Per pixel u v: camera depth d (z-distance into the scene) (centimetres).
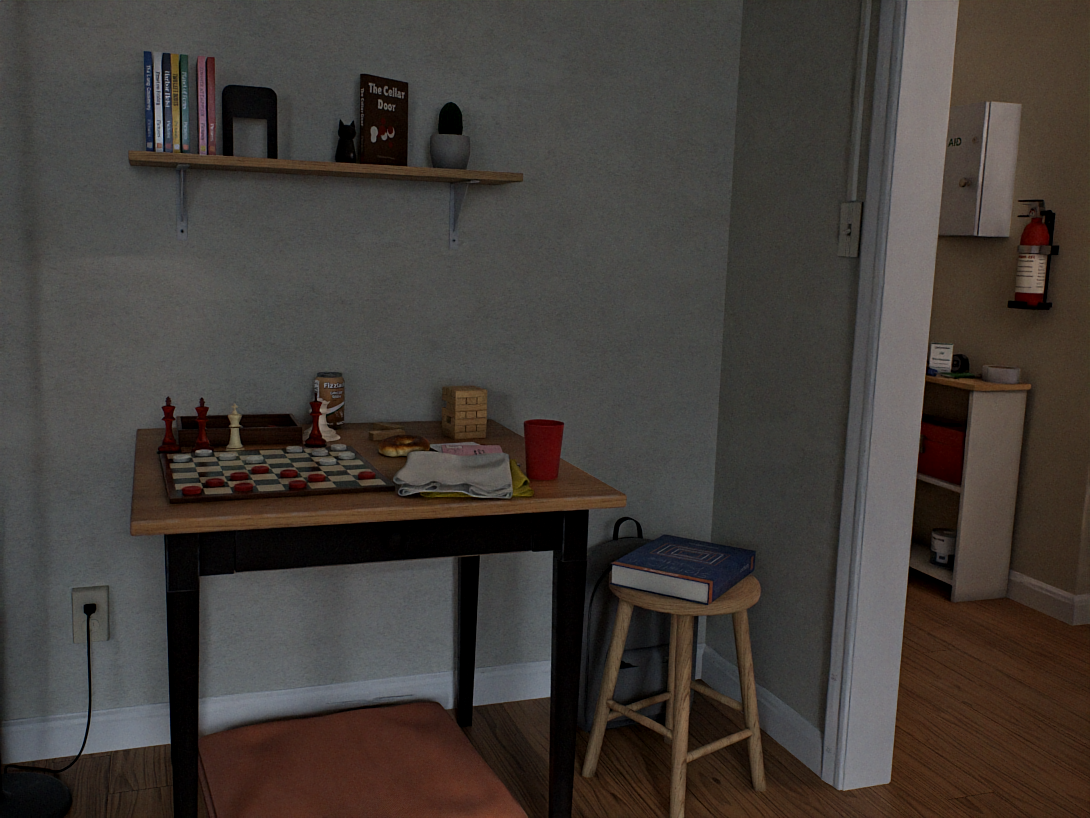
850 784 232.0
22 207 217.9
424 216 245.5
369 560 175.3
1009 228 363.7
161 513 161.2
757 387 260.9
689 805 223.3
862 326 219.7
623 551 252.5
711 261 272.0
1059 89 342.9
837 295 229.8
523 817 200.6
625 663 250.1
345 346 244.0
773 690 257.0
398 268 245.4
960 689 287.6
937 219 217.2
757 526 262.2
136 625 238.0
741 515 269.3
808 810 223.0
